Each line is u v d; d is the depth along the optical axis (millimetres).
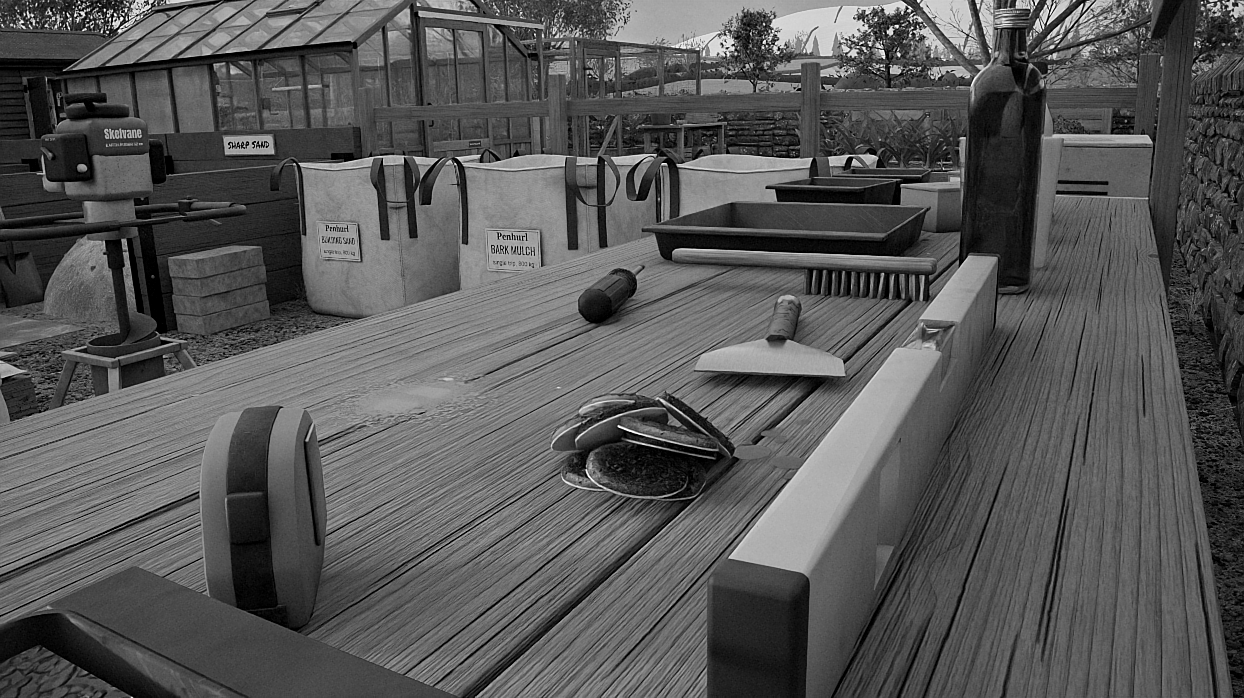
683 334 771
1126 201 1702
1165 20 1291
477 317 857
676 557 388
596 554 392
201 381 670
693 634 330
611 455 454
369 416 580
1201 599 338
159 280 4671
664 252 1142
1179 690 286
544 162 5013
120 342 2347
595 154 15028
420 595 362
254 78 8245
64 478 489
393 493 461
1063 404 566
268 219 5262
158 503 455
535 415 575
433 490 464
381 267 4710
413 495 458
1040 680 295
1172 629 320
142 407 612
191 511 445
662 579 370
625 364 685
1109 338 720
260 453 335
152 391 648
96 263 5235
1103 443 499
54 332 4790
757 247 1083
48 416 597
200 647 221
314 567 354
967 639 320
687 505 452
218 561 325
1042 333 741
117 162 2129
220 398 627
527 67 9825
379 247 4687
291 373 685
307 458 354
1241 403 3028
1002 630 325
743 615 242
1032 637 320
